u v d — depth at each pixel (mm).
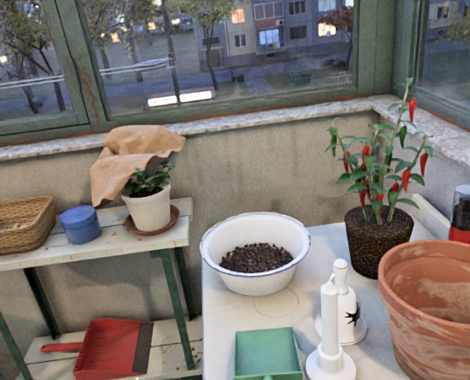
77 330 1333
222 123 1036
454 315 582
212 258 767
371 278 724
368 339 608
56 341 1288
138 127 1024
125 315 1317
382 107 990
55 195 1116
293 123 1067
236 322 673
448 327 436
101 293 1273
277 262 779
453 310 581
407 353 515
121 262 1226
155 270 1247
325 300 499
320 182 1149
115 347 1229
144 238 953
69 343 1197
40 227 968
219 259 802
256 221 841
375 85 1082
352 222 716
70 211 994
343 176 686
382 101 1037
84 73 1022
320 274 757
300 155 1109
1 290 1244
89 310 1299
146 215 943
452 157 702
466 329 428
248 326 661
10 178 1086
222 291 748
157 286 1274
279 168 1122
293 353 599
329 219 1205
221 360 607
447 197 799
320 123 1072
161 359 1171
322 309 511
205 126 1031
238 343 629
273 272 663
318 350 548
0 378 1293
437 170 823
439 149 740
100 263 1223
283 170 1125
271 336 633
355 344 603
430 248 574
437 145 746
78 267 1225
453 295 576
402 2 960
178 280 1269
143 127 1022
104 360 1189
